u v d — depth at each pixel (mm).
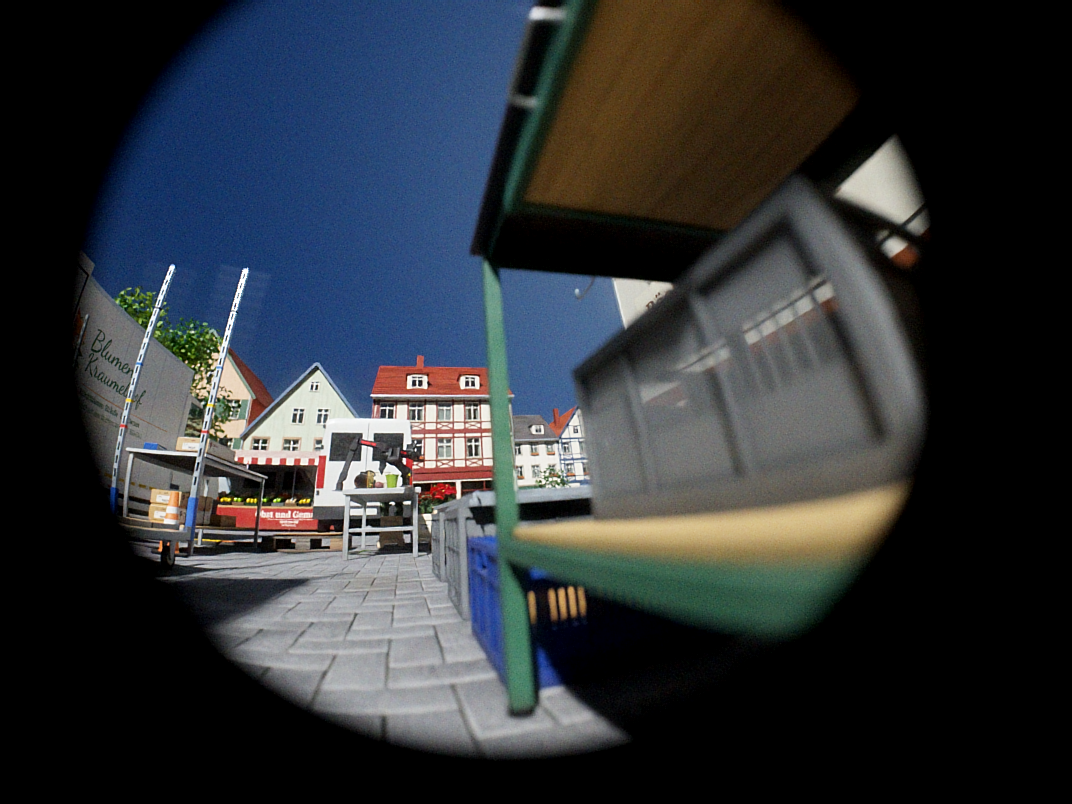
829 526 126
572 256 835
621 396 470
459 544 1041
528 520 1115
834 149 588
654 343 415
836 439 221
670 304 383
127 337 4297
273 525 10954
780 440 262
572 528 410
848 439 214
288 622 907
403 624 925
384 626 911
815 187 254
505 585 497
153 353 4907
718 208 612
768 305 281
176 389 5535
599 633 567
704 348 345
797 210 251
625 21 351
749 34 357
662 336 403
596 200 582
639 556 246
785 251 268
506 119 530
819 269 241
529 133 476
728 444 309
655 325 416
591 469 513
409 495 3235
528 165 500
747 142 492
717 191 576
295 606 1128
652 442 406
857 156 565
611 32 361
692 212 618
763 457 275
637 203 593
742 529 177
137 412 4506
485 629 717
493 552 635
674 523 297
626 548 259
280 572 1925
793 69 390
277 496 11975
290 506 11379
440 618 980
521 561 436
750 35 358
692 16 344
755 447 283
